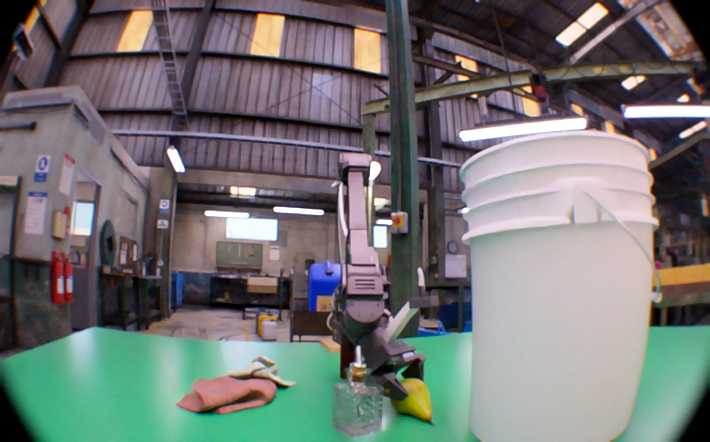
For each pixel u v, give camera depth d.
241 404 0.504
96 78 6.526
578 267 0.317
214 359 0.813
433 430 0.439
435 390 0.633
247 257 10.531
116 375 0.531
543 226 0.342
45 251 2.399
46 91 2.507
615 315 0.296
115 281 3.966
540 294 0.339
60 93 2.581
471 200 0.456
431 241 8.627
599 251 0.309
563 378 0.307
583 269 0.314
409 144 2.800
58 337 2.473
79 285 3.667
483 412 0.385
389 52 3.012
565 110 8.913
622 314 0.295
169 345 0.892
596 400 0.287
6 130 2.264
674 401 0.303
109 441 0.280
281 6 8.200
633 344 0.294
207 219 10.290
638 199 0.313
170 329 5.195
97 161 3.640
